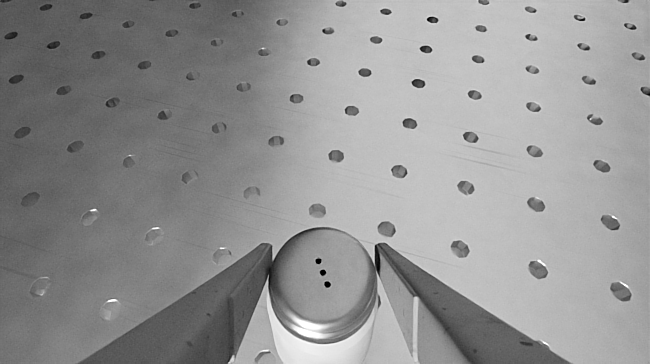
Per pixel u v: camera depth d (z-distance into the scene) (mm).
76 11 384
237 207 258
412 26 375
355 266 123
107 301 222
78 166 276
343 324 115
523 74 337
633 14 390
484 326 64
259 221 252
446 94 321
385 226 260
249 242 243
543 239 247
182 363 55
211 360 69
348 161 281
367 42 360
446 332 64
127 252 239
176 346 57
